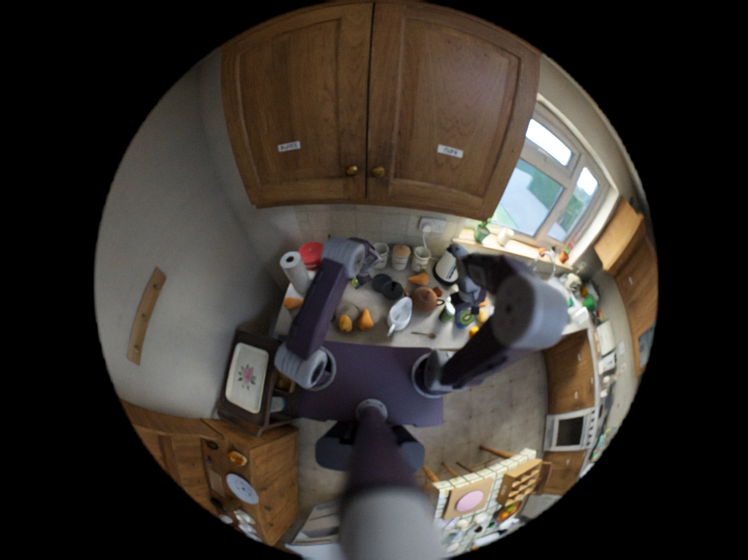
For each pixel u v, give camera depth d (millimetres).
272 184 471
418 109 280
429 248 1107
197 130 295
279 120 290
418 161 408
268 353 905
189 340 548
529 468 291
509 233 970
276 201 528
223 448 366
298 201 557
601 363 482
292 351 346
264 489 322
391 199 524
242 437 531
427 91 232
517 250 1013
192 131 265
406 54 144
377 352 509
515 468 382
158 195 248
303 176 463
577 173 433
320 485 780
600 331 686
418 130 331
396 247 977
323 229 1029
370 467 63
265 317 1433
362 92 249
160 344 324
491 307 931
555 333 123
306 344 339
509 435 1010
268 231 1049
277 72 152
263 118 270
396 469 60
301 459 940
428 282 1017
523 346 149
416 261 994
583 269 979
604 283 784
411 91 240
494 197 454
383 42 111
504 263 213
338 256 384
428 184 469
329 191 506
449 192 476
